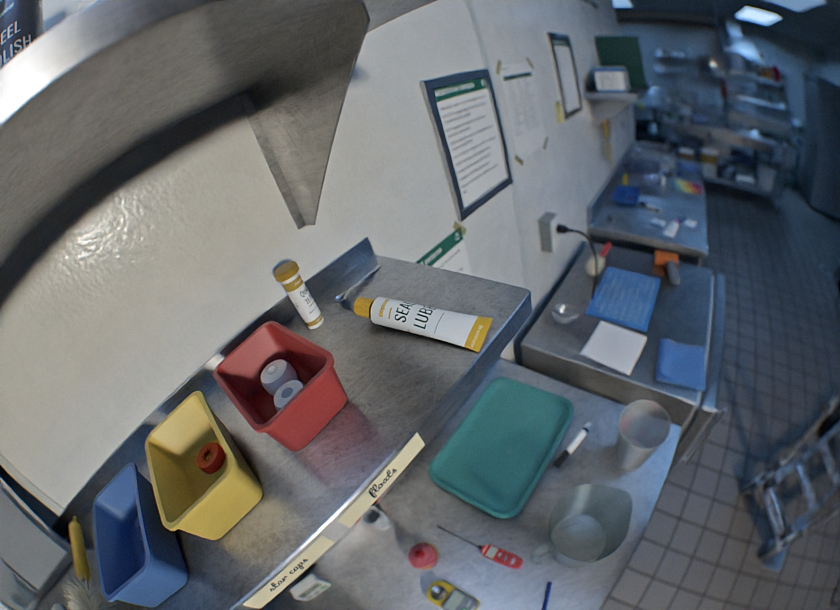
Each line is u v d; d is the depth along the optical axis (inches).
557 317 39.23
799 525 17.50
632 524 19.89
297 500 9.86
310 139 12.74
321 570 24.16
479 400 34.46
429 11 19.20
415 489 29.19
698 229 45.65
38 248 7.64
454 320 14.07
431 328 13.99
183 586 7.26
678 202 54.31
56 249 8.47
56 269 8.67
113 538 7.62
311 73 9.91
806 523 16.54
